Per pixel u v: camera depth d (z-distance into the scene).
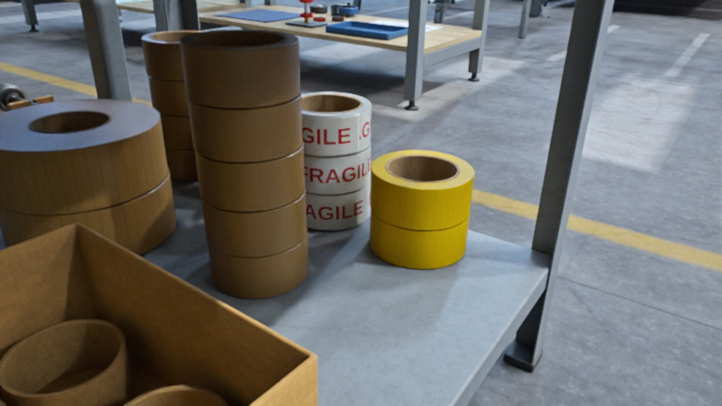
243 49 0.460
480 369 0.494
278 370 0.348
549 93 1.916
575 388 0.677
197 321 0.389
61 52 2.339
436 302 0.573
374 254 0.655
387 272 0.621
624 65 2.348
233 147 0.495
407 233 0.610
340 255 0.652
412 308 0.563
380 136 1.483
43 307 0.455
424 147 1.415
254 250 0.545
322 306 0.563
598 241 1.001
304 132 0.649
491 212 1.095
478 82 2.036
